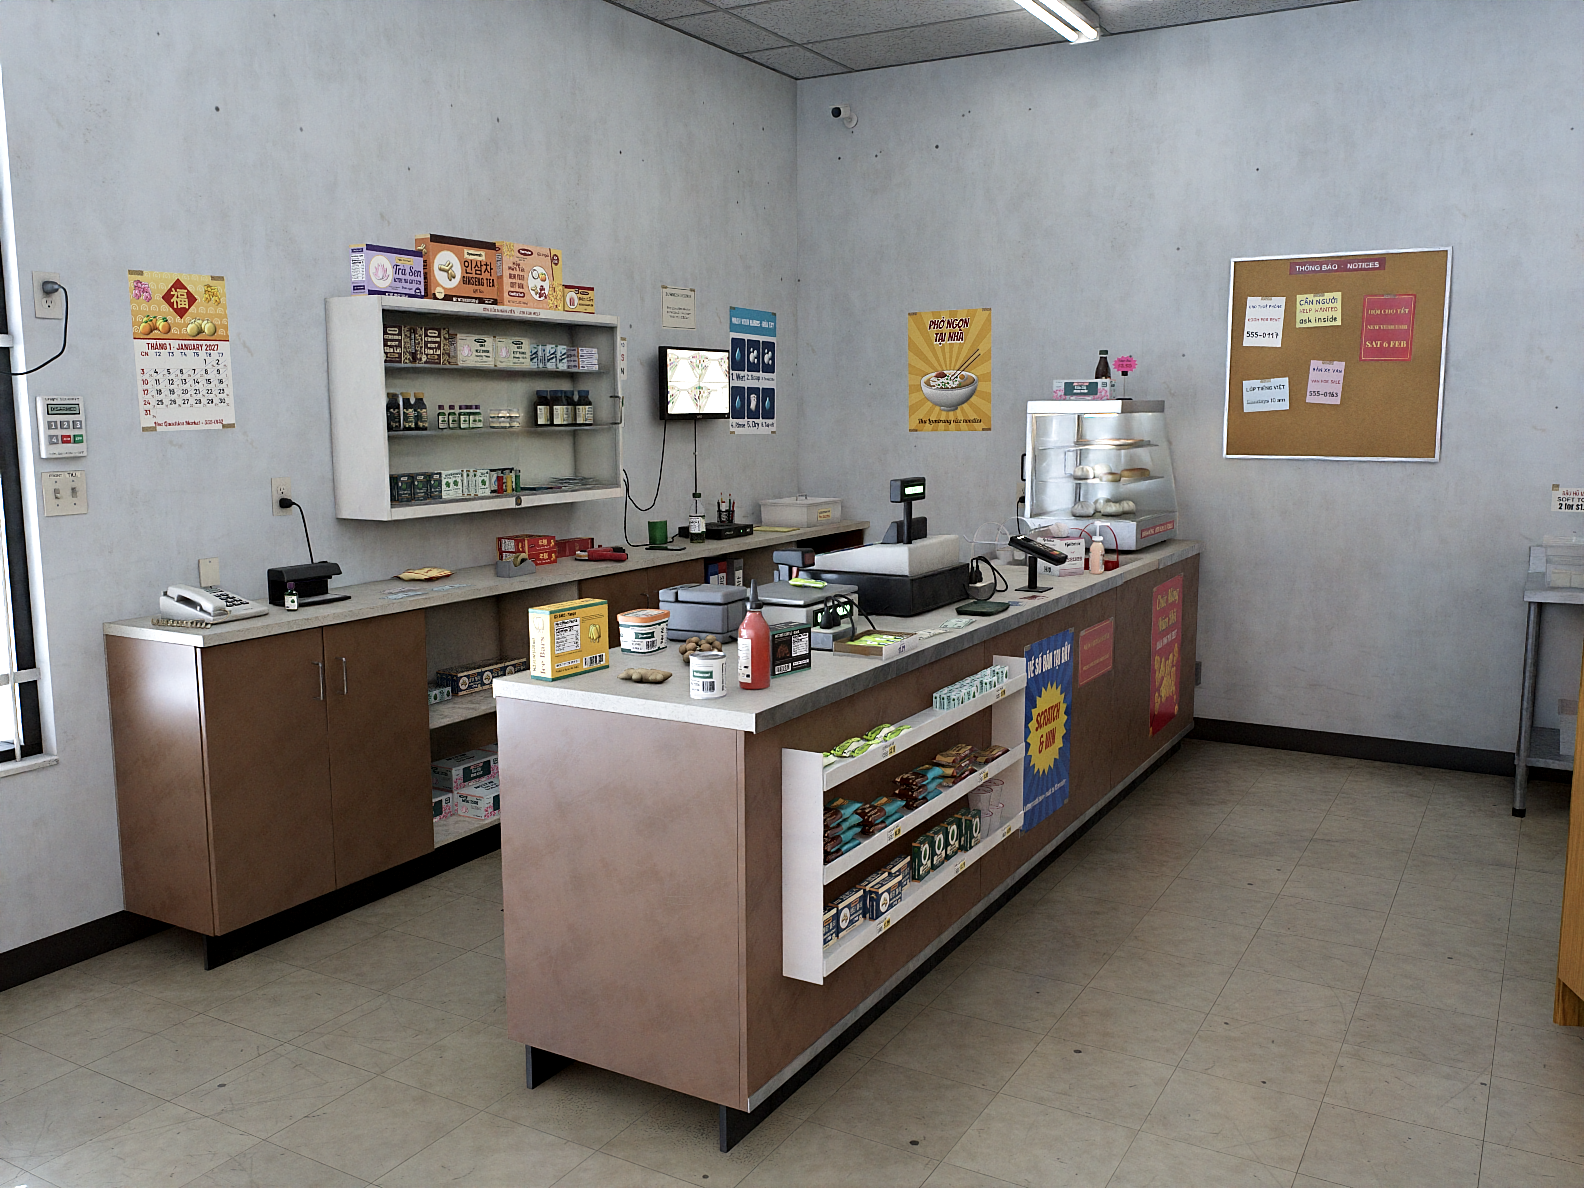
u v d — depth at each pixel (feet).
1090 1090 9.475
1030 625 12.590
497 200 15.601
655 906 8.745
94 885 11.804
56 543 11.299
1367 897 13.142
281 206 13.023
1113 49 18.739
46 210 11.037
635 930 8.856
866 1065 9.845
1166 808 16.046
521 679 9.215
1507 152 16.511
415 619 13.137
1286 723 18.673
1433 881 13.573
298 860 12.092
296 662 11.926
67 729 11.493
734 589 10.574
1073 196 19.272
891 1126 9.013
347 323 13.409
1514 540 16.987
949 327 20.466
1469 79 16.620
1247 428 18.410
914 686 10.381
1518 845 14.663
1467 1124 9.011
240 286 12.684
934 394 20.725
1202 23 18.108
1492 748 17.405
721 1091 8.657
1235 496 18.646
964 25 18.229
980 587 12.907
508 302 15.236
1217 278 18.412
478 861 14.274
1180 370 18.813
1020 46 19.318
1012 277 19.874
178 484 12.257
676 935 8.686
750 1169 8.513
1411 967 11.514
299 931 12.362
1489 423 16.968
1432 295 17.075
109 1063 9.917
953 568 12.531
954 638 10.812
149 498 12.015
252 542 12.992
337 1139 8.879
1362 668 18.084
